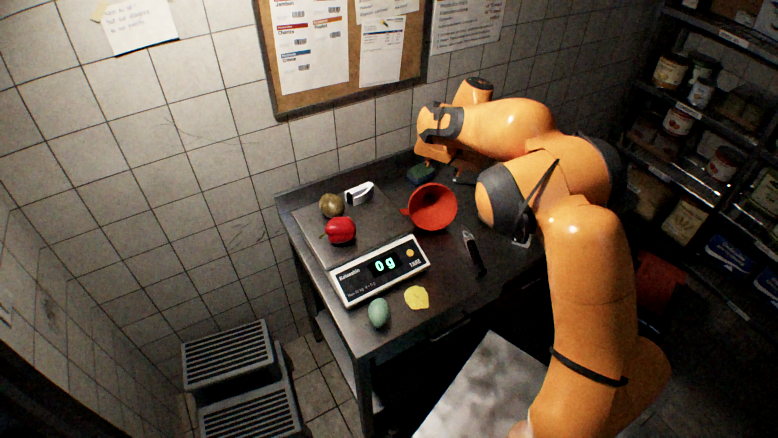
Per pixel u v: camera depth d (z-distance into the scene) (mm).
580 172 514
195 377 1359
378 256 1124
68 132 859
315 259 1194
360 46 1131
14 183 847
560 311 505
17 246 860
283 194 1284
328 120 1242
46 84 774
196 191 1147
